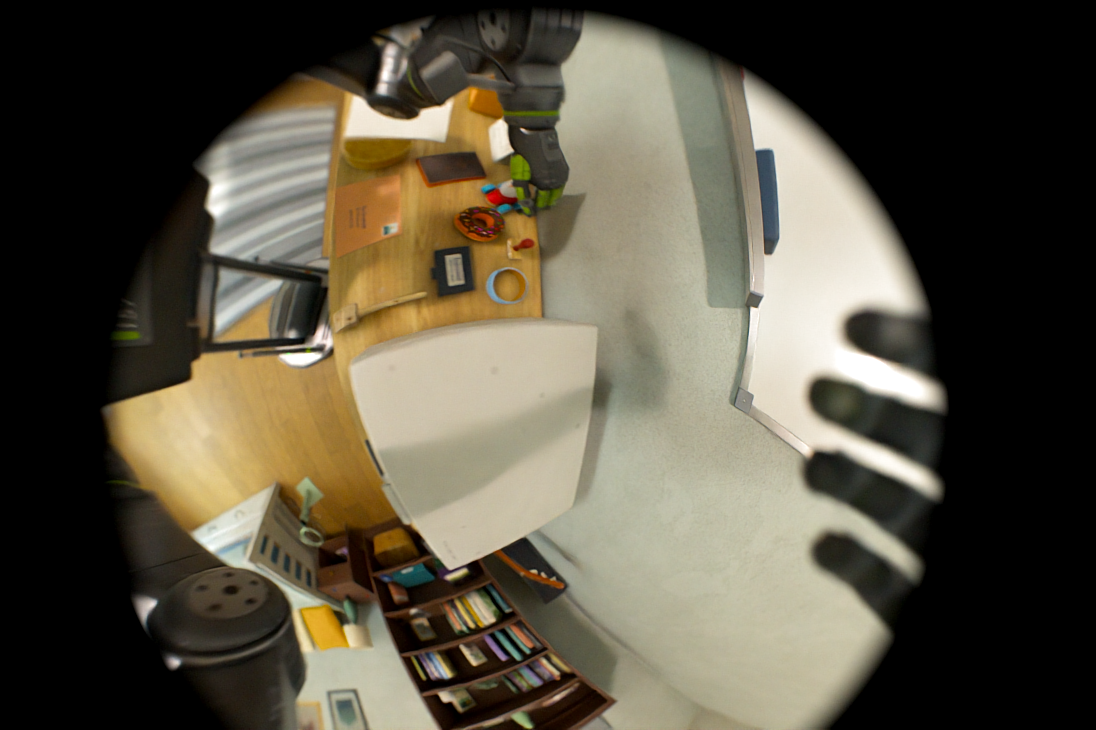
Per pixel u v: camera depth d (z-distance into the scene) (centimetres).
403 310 28.2
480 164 12.3
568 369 29.7
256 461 39.8
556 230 29.4
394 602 88.0
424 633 74.1
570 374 30.3
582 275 32.2
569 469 41.8
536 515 43.1
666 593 34.9
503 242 30.2
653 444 34.4
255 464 39.1
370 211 10.7
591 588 73.8
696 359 21.5
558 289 39.2
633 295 26.0
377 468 34.6
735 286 9.5
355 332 24.3
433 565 114.9
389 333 28.8
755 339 10.1
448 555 33.5
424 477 24.1
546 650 58.2
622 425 39.9
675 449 30.2
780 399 8.9
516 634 69.6
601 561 61.0
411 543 126.1
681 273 16.2
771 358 8.8
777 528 9.1
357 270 17.8
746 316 10.4
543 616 97.4
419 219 18.1
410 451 21.6
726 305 12.6
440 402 21.4
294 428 62.4
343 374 26.2
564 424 34.6
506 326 21.8
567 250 31.1
